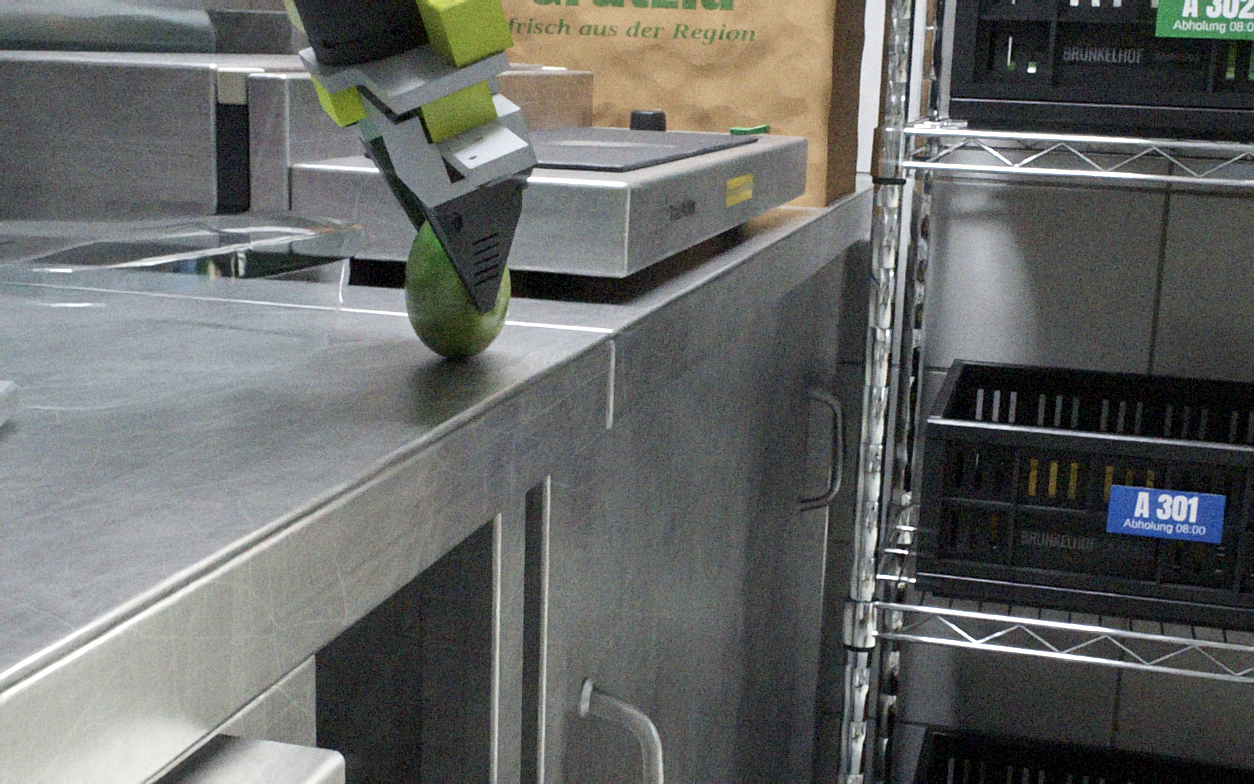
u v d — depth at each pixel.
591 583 0.827
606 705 0.823
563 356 0.631
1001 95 1.288
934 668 1.757
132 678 0.345
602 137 1.053
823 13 1.265
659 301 0.778
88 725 0.331
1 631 0.322
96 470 0.443
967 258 1.662
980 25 1.291
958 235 1.660
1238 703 1.682
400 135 0.517
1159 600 1.335
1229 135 1.265
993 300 1.664
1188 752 1.705
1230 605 1.323
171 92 0.801
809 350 1.626
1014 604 1.382
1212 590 1.325
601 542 0.839
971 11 1.281
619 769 0.919
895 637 1.379
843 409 1.608
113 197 0.820
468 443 0.532
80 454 0.459
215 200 0.807
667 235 0.833
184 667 0.366
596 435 0.681
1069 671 1.720
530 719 0.754
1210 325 1.615
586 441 0.667
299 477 0.443
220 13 1.334
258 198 0.800
